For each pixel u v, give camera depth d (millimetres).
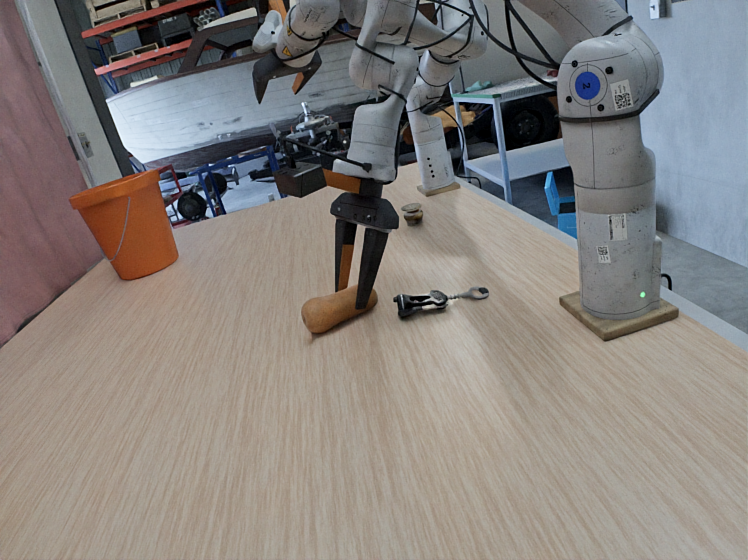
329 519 399
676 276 2040
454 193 1291
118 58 8272
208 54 9333
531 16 3917
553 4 482
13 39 1376
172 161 6961
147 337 871
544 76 3711
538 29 3967
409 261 908
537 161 3703
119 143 2221
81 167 1809
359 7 697
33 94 1432
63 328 1041
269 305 873
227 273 1115
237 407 590
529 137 4646
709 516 310
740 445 355
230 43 7409
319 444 492
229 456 506
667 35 2019
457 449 440
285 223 1436
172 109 6100
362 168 618
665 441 383
